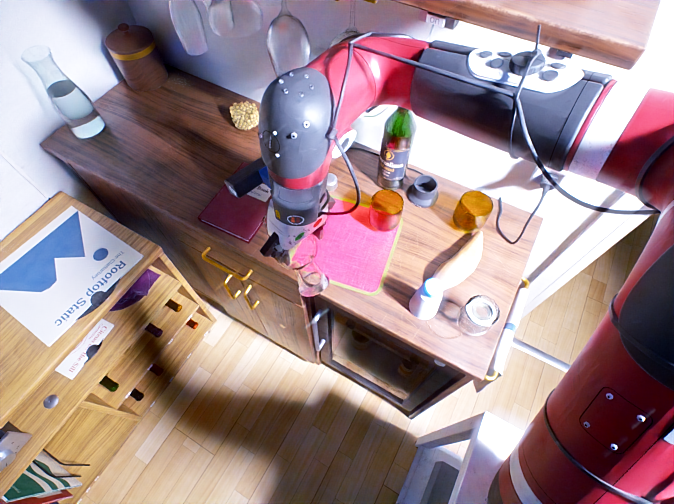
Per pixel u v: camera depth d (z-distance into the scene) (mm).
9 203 1116
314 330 1087
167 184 1021
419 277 885
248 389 1610
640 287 246
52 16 1007
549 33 391
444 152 987
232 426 1541
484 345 807
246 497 1423
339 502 1415
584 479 312
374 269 893
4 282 1052
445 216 968
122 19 1170
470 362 790
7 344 974
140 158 1066
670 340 231
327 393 1601
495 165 938
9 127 1031
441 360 805
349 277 883
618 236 901
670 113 313
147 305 1260
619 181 350
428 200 968
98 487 1441
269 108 404
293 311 1107
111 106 1170
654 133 316
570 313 1770
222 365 1659
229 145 1090
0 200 1091
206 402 1586
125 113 1155
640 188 332
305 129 404
